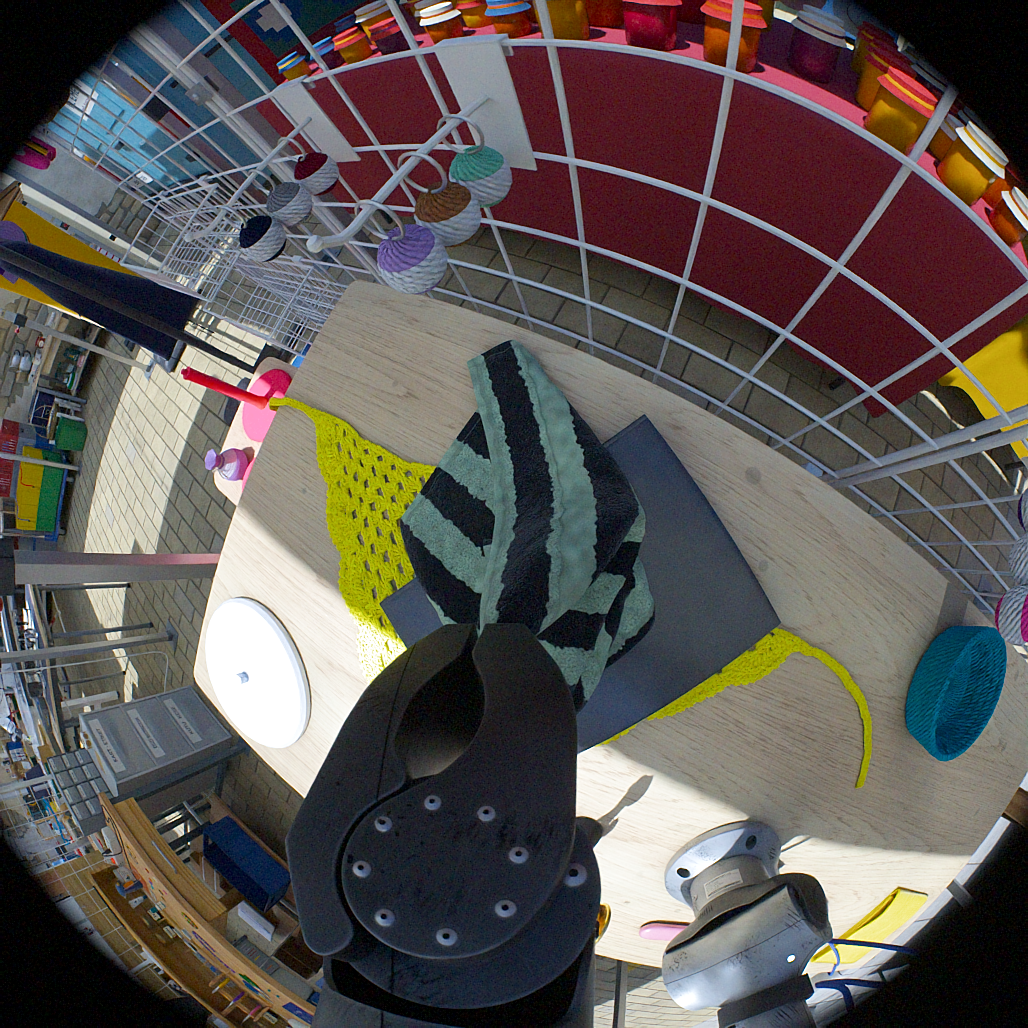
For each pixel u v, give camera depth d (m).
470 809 0.067
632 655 0.233
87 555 0.317
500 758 0.080
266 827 1.167
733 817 0.211
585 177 0.596
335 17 0.471
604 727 0.233
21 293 0.447
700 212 0.148
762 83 0.059
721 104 0.080
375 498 0.292
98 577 0.327
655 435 0.239
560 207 0.723
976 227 0.157
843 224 0.358
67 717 2.033
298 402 0.313
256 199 0.856
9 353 1.153
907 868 0.132
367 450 0.301
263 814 1.179
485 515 0.254
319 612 0.300
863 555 0.211
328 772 0.074
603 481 0.220
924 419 0.768
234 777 1.220
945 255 0.239
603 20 0.290
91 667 1.688
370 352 0.311
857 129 0.051
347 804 0.066
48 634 0.775
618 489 0.213
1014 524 0.602
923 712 0.154
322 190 0.201
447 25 0.328
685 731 0.231
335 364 0.318
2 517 1.328
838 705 0.203
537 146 0.556
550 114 0.461
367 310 0.317
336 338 0.322
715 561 0.226
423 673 0.113
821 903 0.095
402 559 0.281
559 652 0.222
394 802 0.068
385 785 0.072
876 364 0.569
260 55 0.432
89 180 1.050
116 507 1.589
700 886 0.176
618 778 0.237
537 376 0.263
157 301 0.739
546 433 0.255
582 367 0.269
